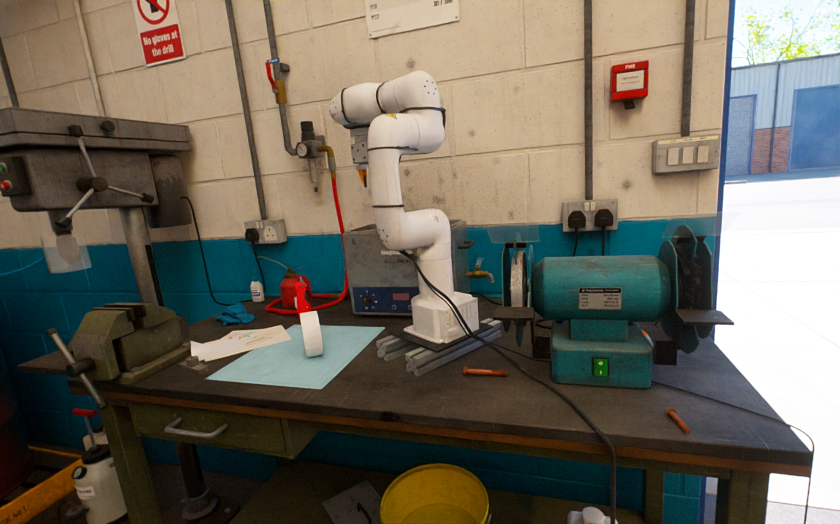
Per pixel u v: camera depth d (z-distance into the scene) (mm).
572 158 1203
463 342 921
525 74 1190
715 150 1057
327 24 1329
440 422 701
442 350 861
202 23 1460
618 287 713
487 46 1204
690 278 675
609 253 1231
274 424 855
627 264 726
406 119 811
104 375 903
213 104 1520
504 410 700
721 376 747
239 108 1492
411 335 945
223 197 1599
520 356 896
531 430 655
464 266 1218
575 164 1204
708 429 607
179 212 1517
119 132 1292
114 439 1030
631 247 1209
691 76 1052
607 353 727
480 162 1283
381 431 781
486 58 1212
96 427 1966
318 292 1571
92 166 1243
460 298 940
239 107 1491
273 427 858
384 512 1094
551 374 807
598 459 665
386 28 1272
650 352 711
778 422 609
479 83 1233
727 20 1030
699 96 1080
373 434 788
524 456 1464
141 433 999
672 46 1076
